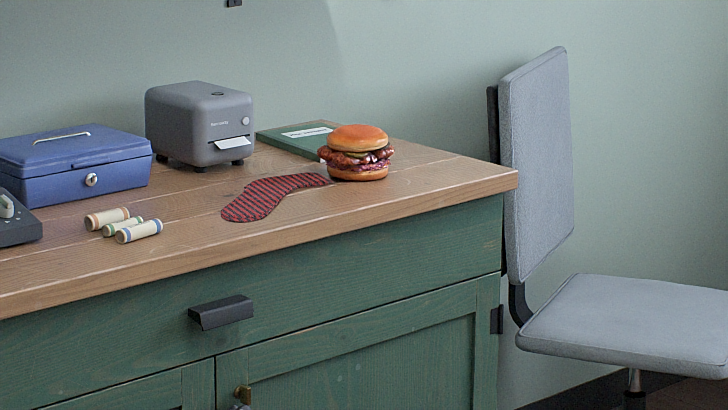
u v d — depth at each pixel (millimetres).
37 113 2774
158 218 2512
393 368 2758
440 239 2759
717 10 4054
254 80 3085
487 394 2930
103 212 2454
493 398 2944
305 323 2584
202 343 2446
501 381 3778
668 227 4105
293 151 2917
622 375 4093
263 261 2495
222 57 3021
